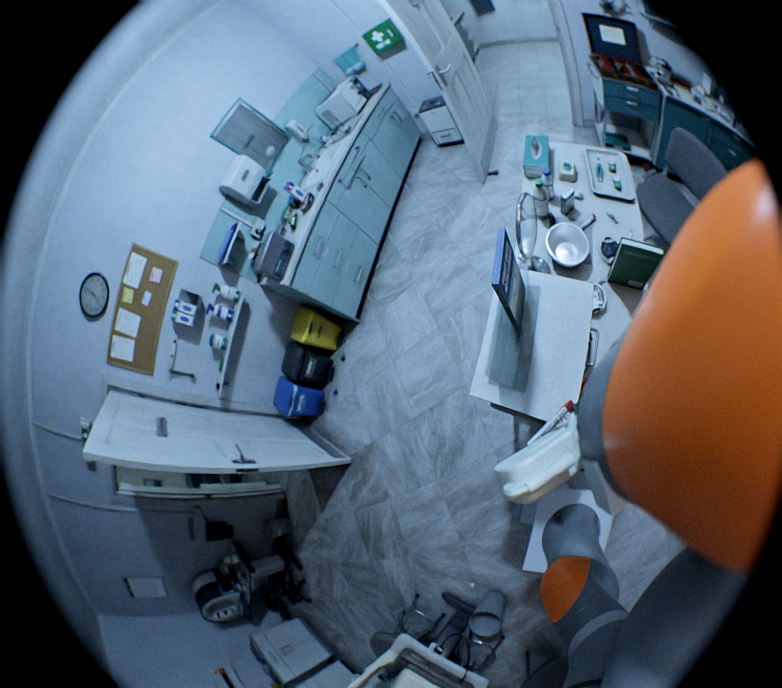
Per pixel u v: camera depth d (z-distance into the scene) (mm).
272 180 1658
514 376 488
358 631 1565
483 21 1552
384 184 2031
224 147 1200
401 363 1907
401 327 1973
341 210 1746
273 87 1244
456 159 1983
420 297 1922
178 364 1392
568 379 417
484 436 1439
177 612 1083
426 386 1747
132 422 822
